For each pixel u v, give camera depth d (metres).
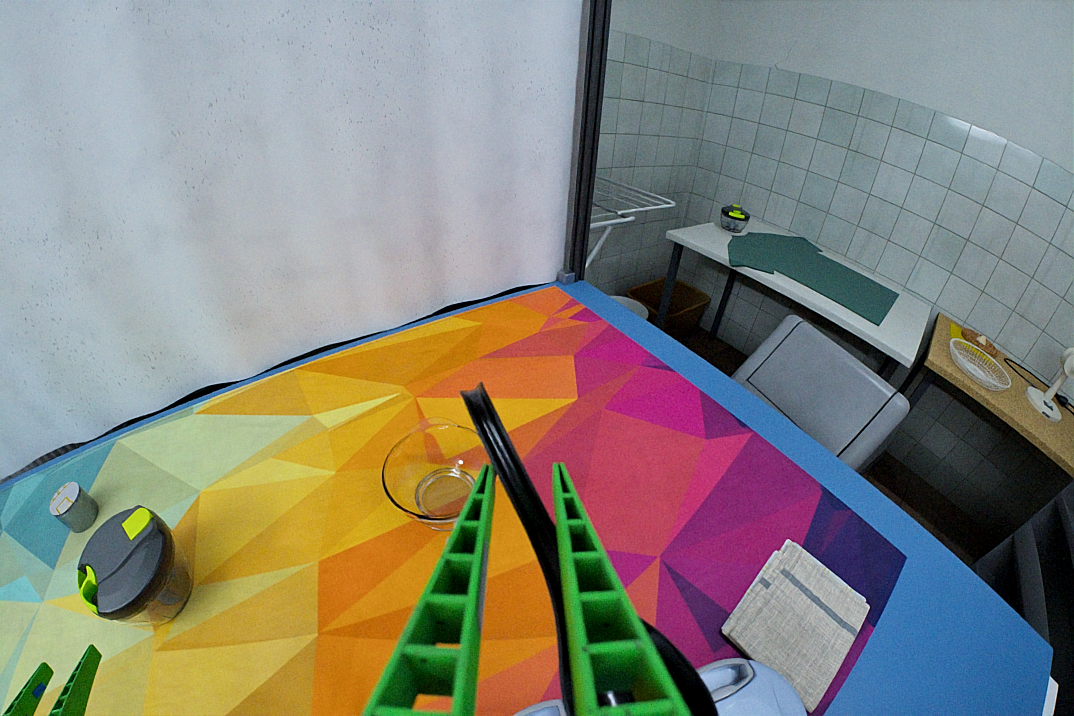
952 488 1.304
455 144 0.621
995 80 0.674
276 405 0.561
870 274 1.388
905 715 0.241
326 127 0.478
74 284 0.346
